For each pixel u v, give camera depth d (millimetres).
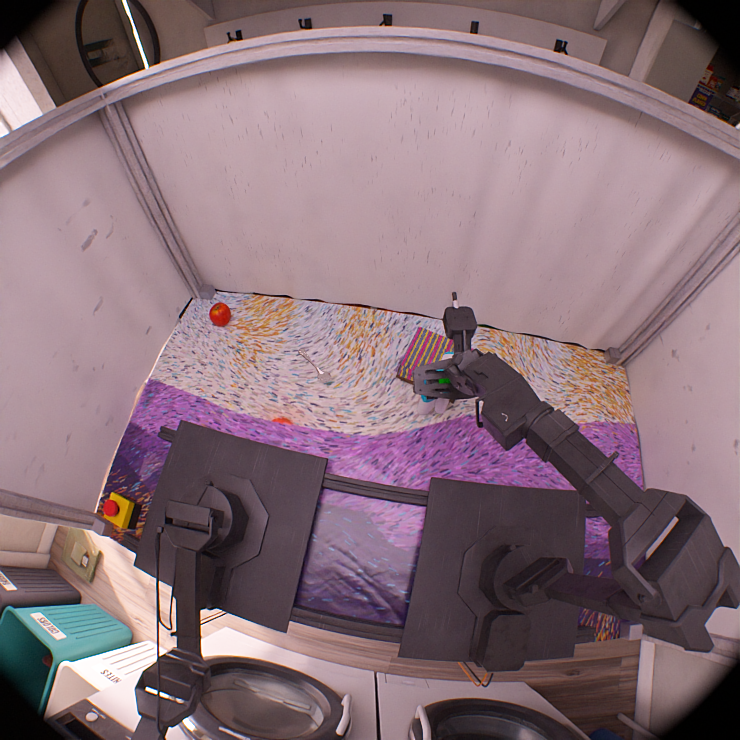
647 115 284
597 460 236
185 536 421
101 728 255
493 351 806
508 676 867
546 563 394
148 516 550
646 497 186
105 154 454
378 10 547
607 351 777
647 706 616
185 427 666
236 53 321
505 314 791
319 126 465
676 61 653
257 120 460
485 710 603
